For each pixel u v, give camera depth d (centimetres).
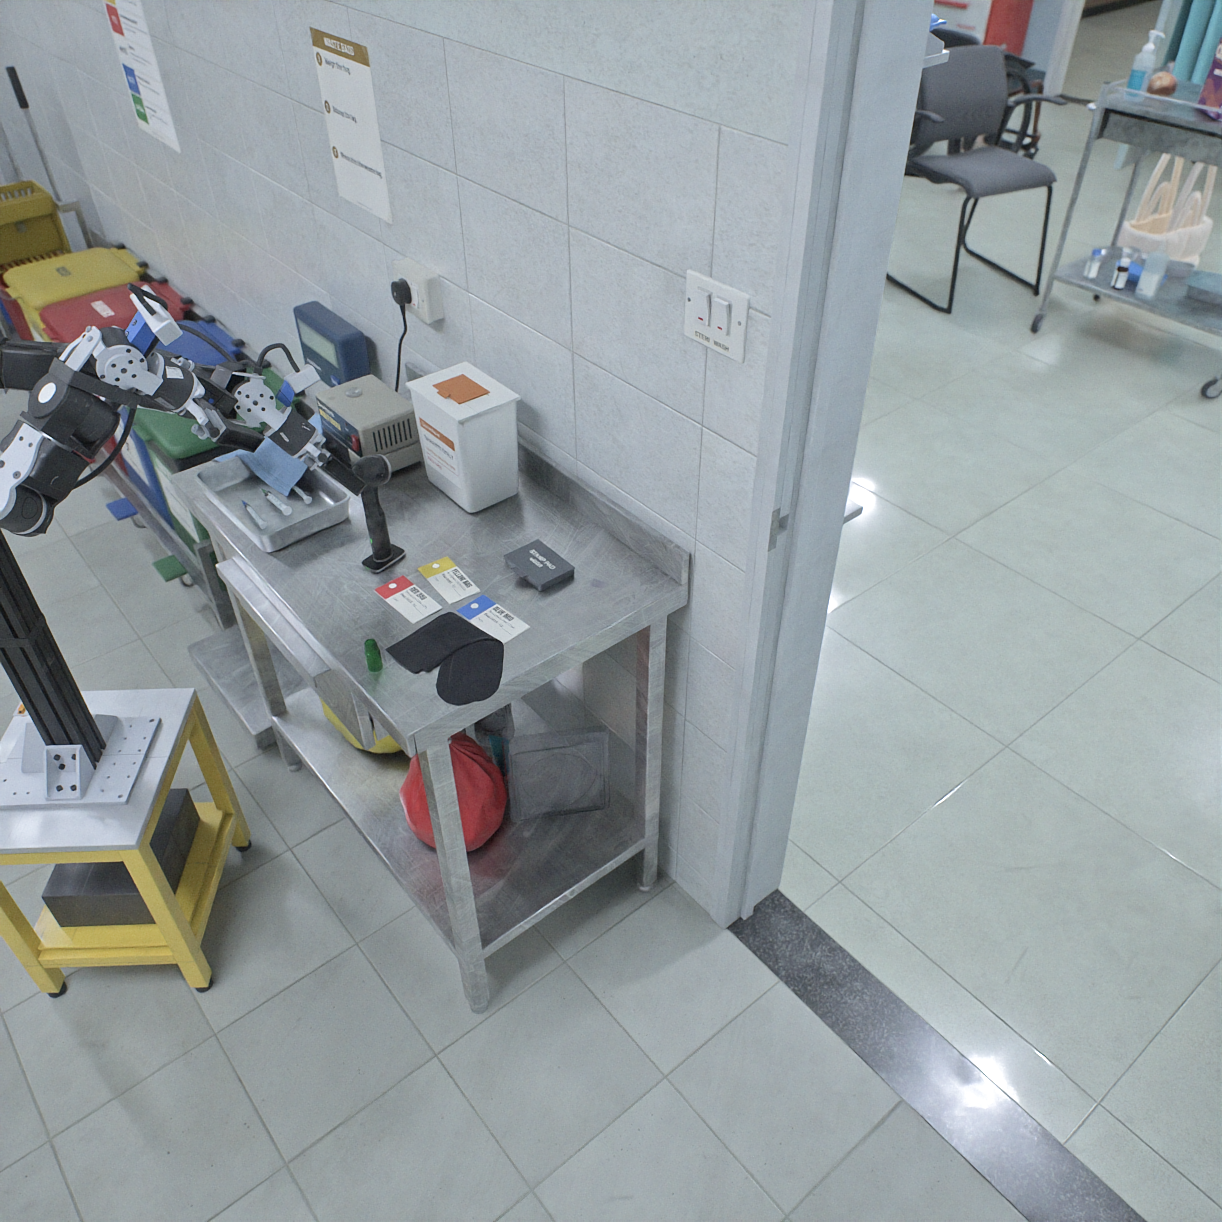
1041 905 212.4
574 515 177.5
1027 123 531.7
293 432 148.7
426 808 193.1
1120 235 424.5
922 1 108.9
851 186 114.9
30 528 122.9
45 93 343.1
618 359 154.2
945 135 422.7
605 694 205.7
